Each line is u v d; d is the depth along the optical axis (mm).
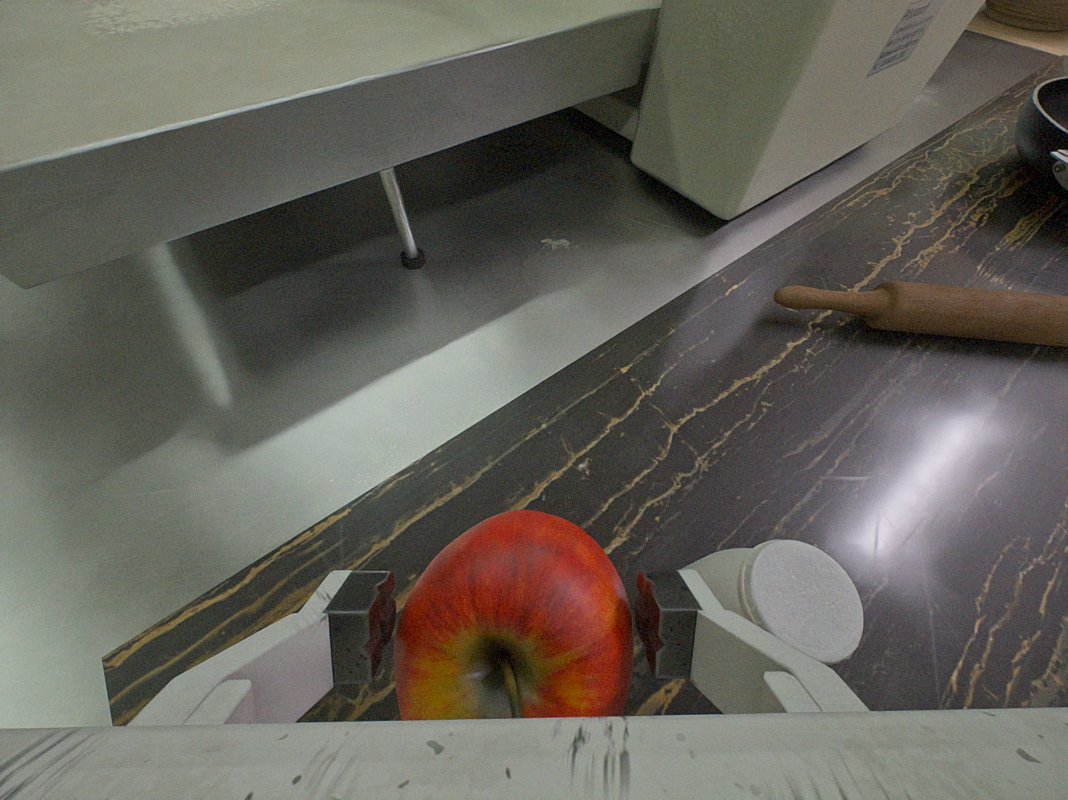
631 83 369
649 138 395
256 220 387
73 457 253
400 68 251
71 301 325
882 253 377
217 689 63
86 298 327
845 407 283
